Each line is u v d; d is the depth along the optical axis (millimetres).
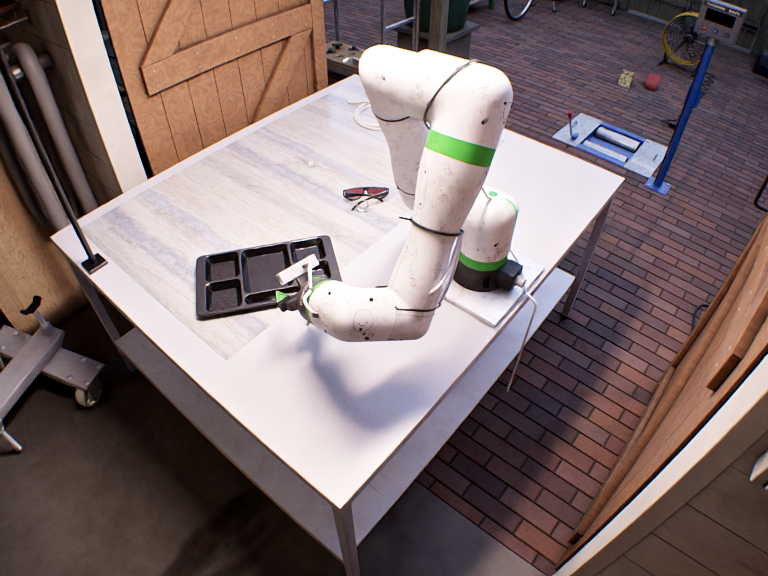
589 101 3735
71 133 1826
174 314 1293
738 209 2843
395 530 1637
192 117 1833
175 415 1923
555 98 3748
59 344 1938
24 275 1984
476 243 1230
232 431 1633
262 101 2048
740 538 727
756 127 3607
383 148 1827
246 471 1540
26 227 1898
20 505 1643
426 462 1564
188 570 1532
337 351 1217
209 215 1569
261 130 1924
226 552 1578
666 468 884
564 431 1878
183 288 1356
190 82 1750
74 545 1562
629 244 2604
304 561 1565
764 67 4329
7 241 1857
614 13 5287
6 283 1931
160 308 1308
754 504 670
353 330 929
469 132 838
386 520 1660
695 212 2809
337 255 1442
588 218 1563
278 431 1073
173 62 1635
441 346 1227
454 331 1258
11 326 2217
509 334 1907
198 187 1672
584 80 4011
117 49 1474
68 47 1369
